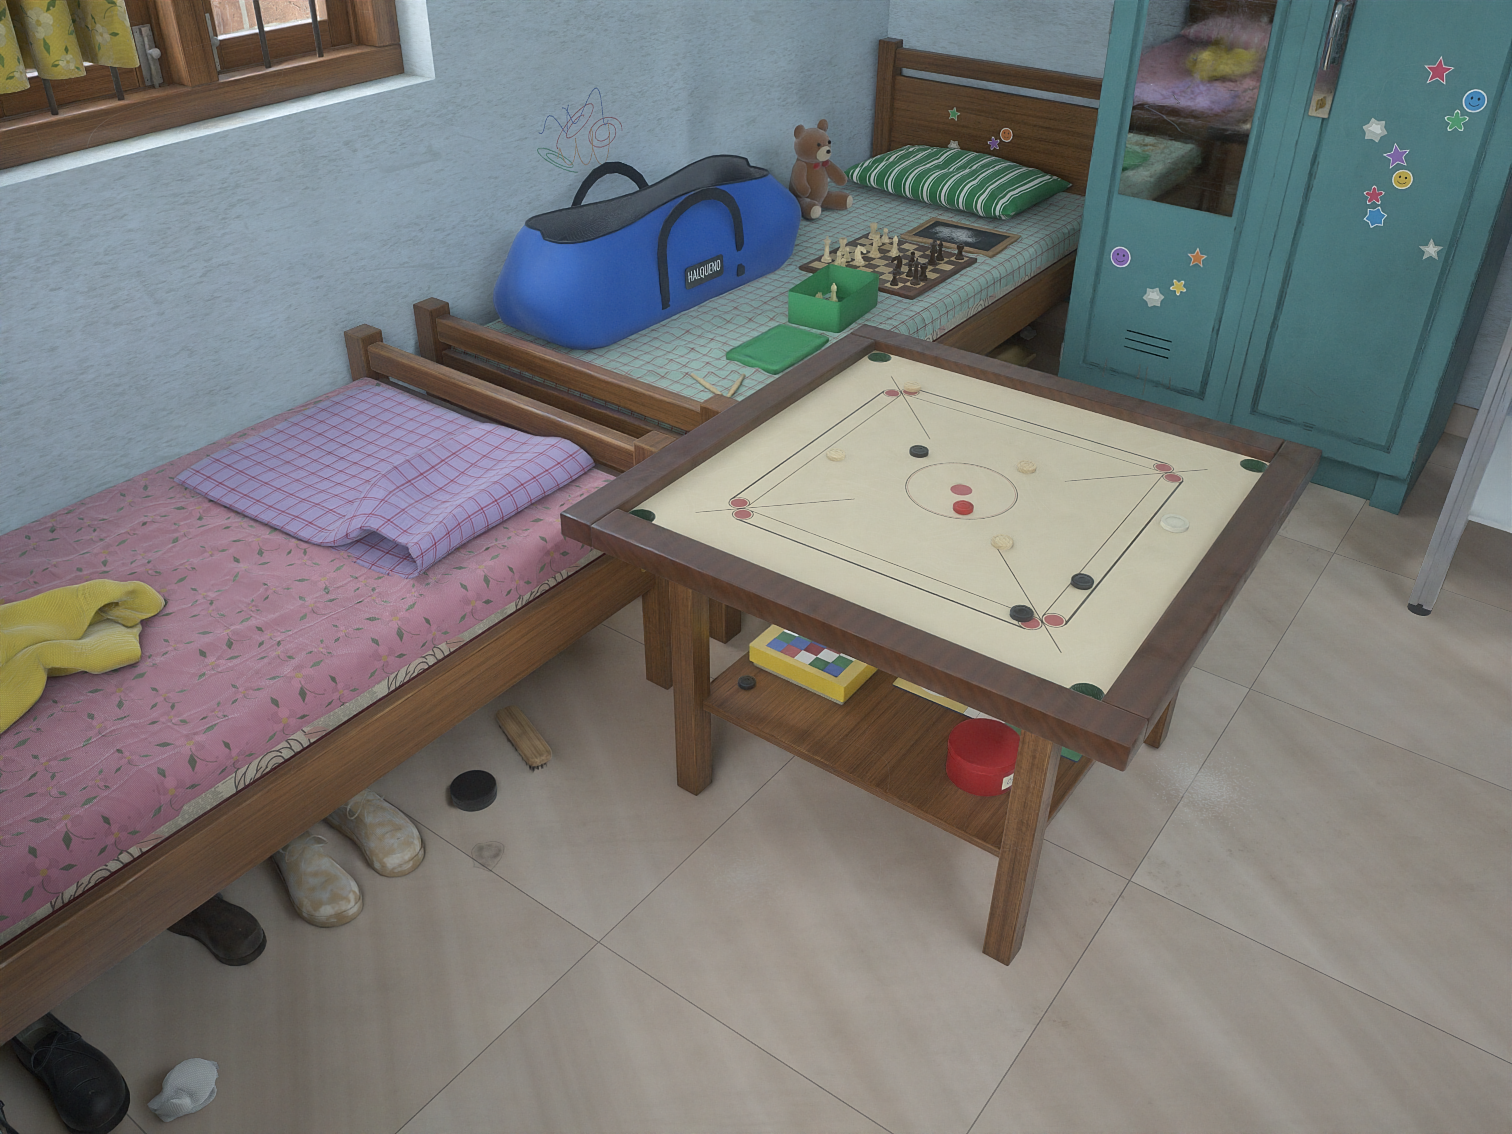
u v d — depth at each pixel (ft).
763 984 5.843
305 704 5.411
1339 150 8.474
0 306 6.273
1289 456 6.297
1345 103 8.313
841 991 5.812
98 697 5.333
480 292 8.986
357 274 8.046
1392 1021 5.661
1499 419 7.484
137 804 4.865
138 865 4.922
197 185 6.928
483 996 5.770
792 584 5.303
